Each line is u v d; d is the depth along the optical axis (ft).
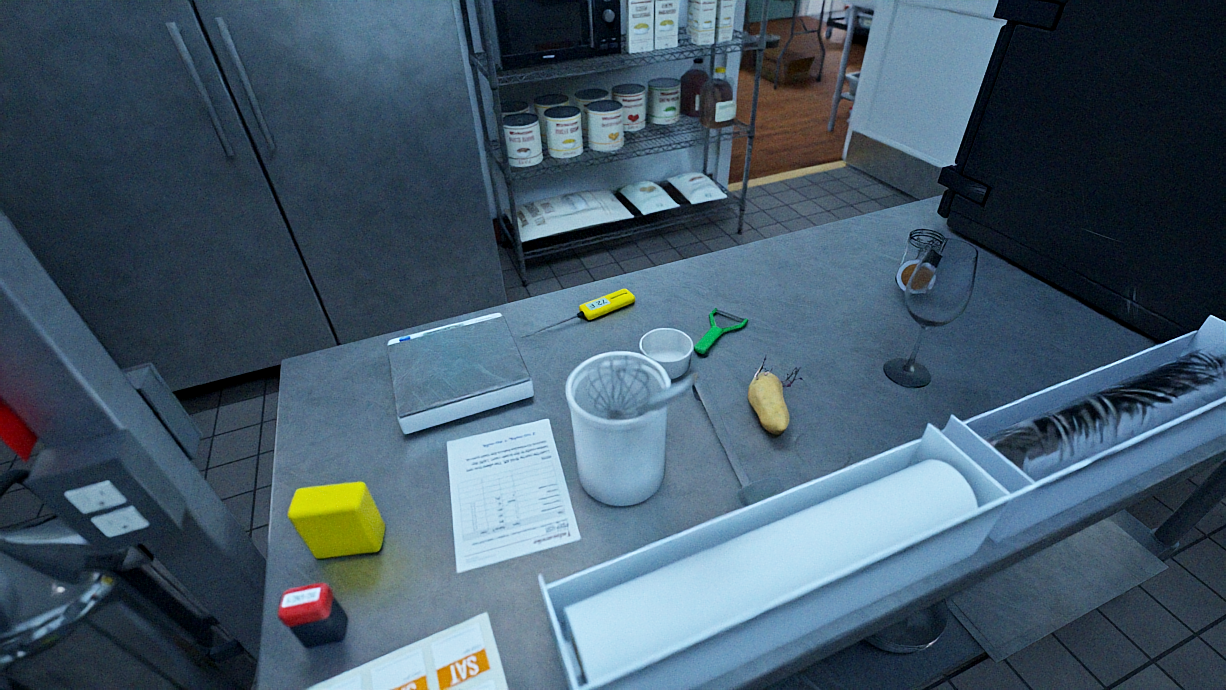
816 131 13.825
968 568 2.182
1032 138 3.426
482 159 9.166
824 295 3.588
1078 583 4.231
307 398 3.026
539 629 2.060
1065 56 3.152
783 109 15.142
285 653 2.025
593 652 1.697
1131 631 4.756
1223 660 4.563
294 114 5.619
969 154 3.830
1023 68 3.371
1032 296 3.506
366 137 5.978
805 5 24.092
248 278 6.345
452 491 2.532
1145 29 2.802
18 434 1.636
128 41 4.863
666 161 10.444
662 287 3.717
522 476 2.582
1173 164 2.837
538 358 3.213
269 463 6.448
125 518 1.810
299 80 5.475
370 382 3.106
